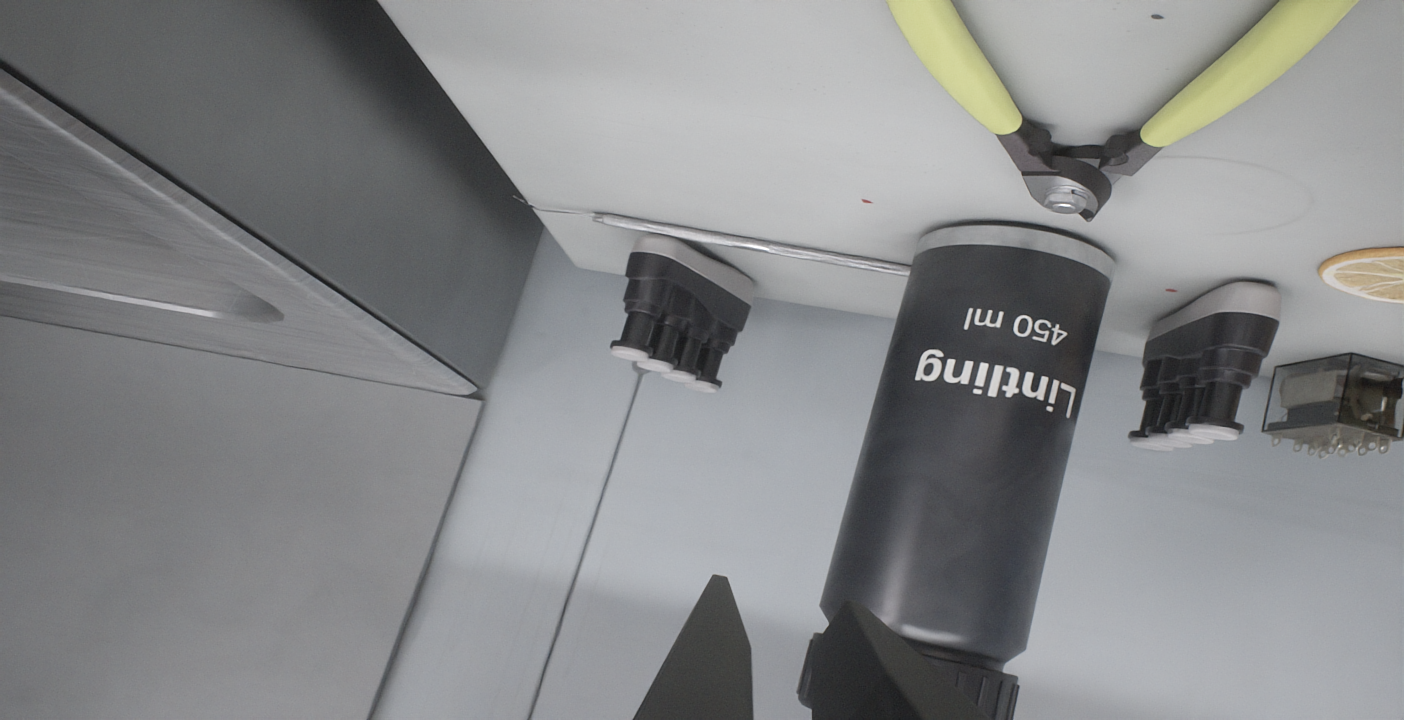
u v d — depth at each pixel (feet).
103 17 0.973
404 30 1.252
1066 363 1.388
